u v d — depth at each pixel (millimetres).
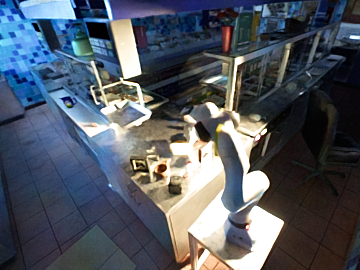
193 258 1256
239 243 963
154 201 1102
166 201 1098
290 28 2030
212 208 1141
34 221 2008
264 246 953
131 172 1294
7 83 3578
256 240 936
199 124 828
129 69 1109
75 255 1709
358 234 1609
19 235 1887
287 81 2315
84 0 964
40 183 2440
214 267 1592
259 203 2058
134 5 782
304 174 2346
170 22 6337
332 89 4311
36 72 2799
